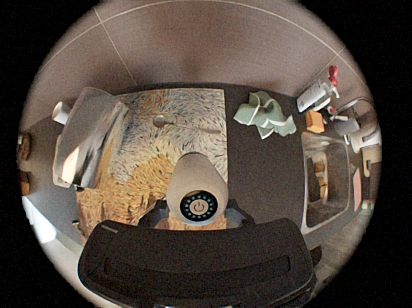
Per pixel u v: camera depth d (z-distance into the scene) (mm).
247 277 52
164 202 131
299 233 73
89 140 175
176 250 73
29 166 279
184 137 320
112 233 76
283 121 261
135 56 228
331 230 258
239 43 200
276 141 324
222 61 265
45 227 846
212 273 58
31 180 264
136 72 288
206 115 332
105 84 304
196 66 288
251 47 205
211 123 328
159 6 106
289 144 323
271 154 316
